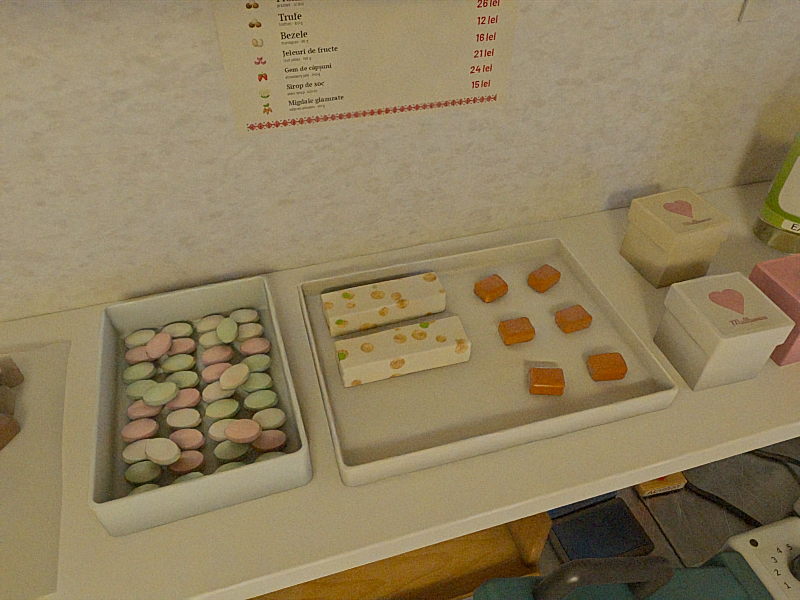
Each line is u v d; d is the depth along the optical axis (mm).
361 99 417
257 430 352
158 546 324
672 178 557
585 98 471
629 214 481
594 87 467
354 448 364
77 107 369
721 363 384
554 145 493
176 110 387
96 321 452
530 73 443
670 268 464
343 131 430
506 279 479
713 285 398
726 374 395
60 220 413
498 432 353
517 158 491
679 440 372
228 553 321
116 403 388
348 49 392
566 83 457
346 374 389
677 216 457
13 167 381
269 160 429
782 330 372
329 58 392
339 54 392
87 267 443
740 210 557
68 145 382
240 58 376
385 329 439
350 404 389
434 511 338
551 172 511
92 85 363
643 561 450
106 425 358
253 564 317
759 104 528
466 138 464
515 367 411
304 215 468
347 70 401
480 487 349
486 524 346
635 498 746
